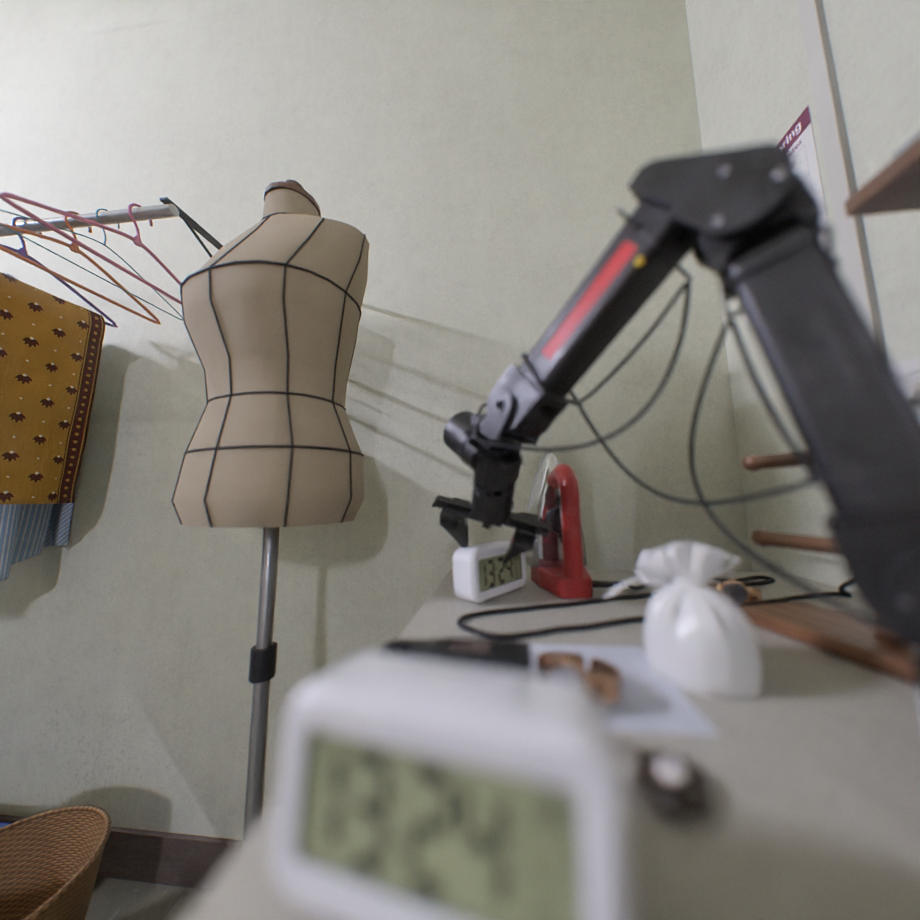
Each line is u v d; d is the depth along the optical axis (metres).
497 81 0.990
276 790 0.802
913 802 0.167
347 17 1.085
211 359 0.564
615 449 0.817
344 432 0.582
